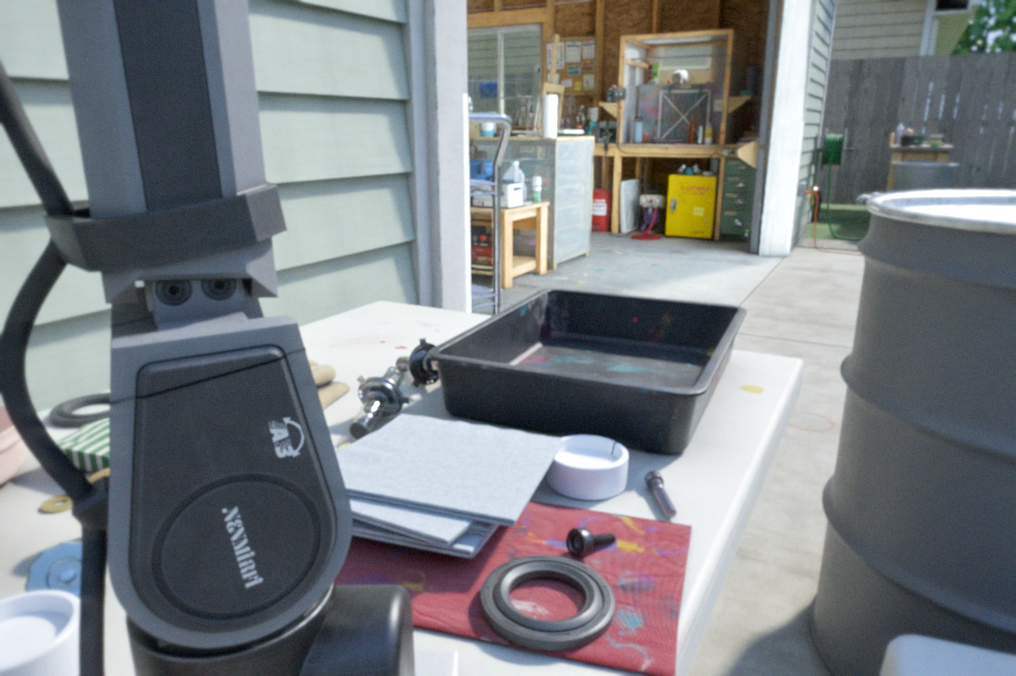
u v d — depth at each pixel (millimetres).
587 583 382
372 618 227
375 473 445
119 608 379
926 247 1053
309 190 995
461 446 493
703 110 6686
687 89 6723
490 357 716
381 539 408
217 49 170
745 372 744
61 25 161
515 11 7722
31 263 679
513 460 475
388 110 1122
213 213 177
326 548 197
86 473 513
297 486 188
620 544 432
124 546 173
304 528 192
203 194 176
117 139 166
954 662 836
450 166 1229
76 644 330
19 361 201
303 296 1007
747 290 4489
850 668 1282
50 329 708
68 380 725
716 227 6467
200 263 180
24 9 645
